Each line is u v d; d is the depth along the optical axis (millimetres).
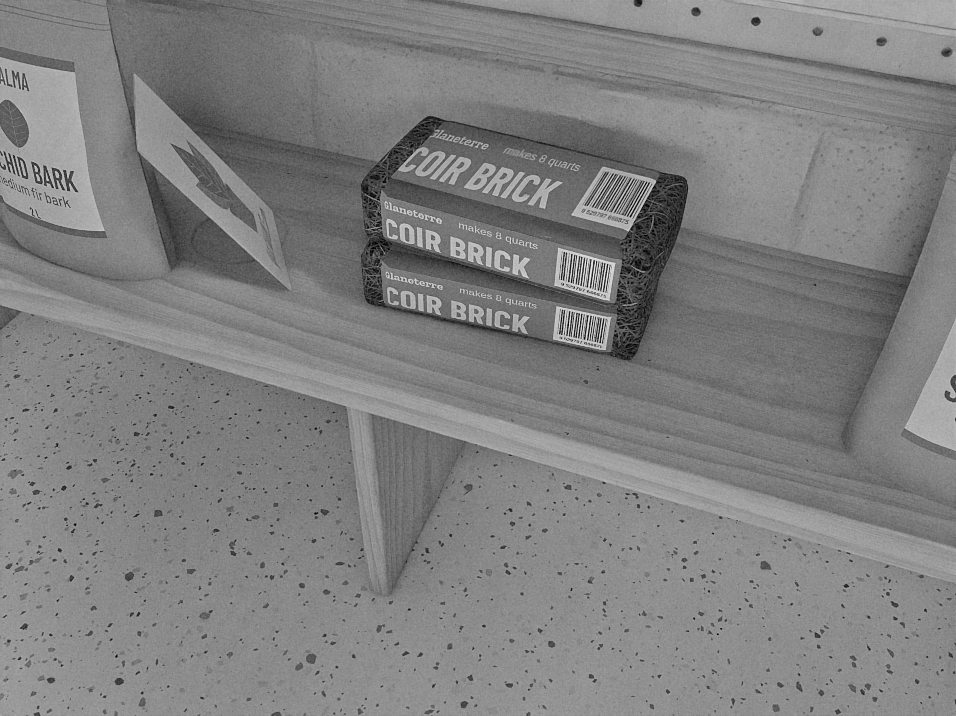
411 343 591
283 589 793
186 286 631
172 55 761
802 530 511
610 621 775
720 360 584
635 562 819
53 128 557
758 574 812
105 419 937
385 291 598
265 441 919
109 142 558
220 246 666
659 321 611
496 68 661
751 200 659
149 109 580
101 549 820
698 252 670
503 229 529
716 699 724
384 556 744
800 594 797
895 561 501
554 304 560
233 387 975
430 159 568
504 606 784
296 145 774
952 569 489
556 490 879
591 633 766
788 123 610
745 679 737
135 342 626
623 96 640
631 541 836
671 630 769
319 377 577
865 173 615
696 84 580
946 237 422
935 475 486
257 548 824
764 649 757
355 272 646
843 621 778
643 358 584
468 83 678
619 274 515
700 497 524
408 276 581
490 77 668
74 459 897
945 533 486
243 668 737
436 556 821
